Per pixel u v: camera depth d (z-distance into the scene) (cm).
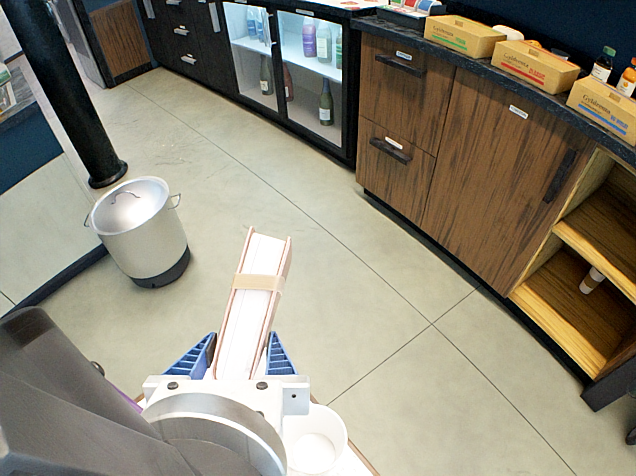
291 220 177.9
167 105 249.9
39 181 120.0
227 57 196.6
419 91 107.6
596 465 119.8
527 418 129.8
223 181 195.8
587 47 82.3
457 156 115.0
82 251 159.0
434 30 86.4
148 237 135.4
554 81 71.0
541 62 70.0
